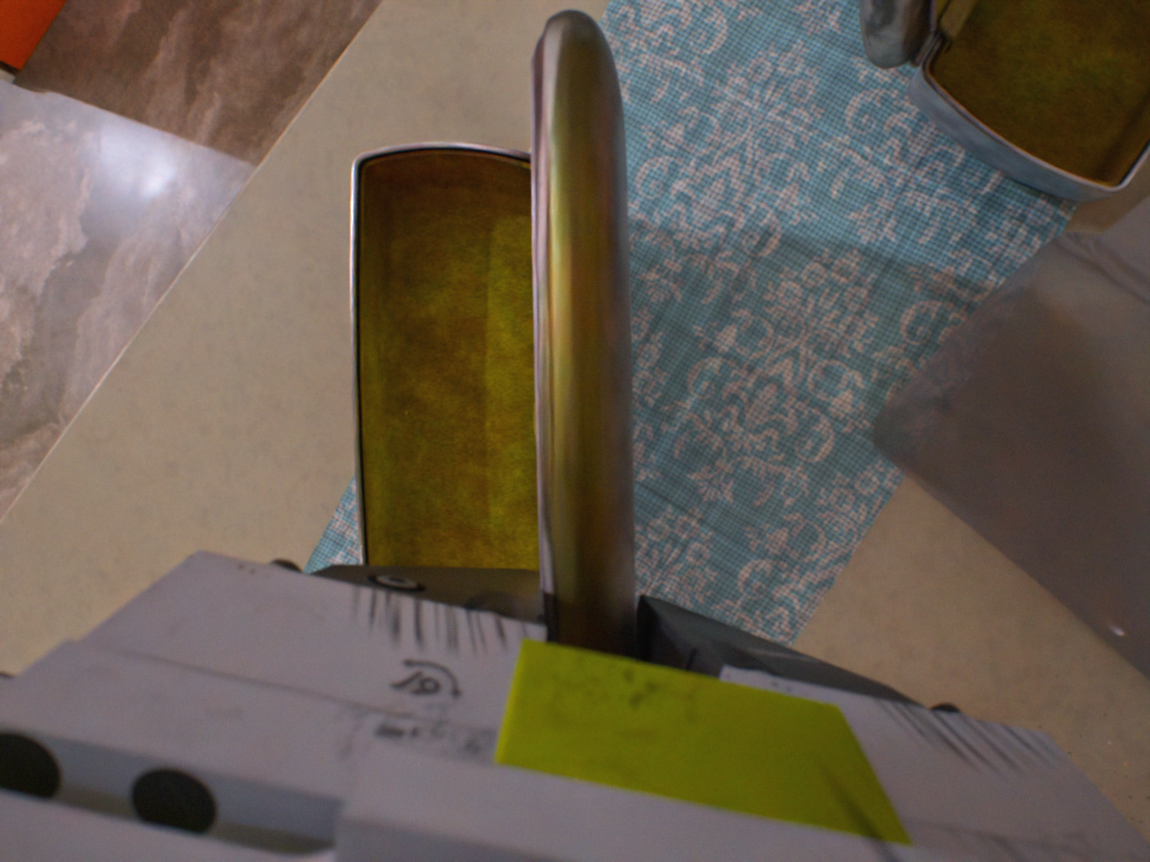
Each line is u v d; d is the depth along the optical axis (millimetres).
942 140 176
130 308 1096
